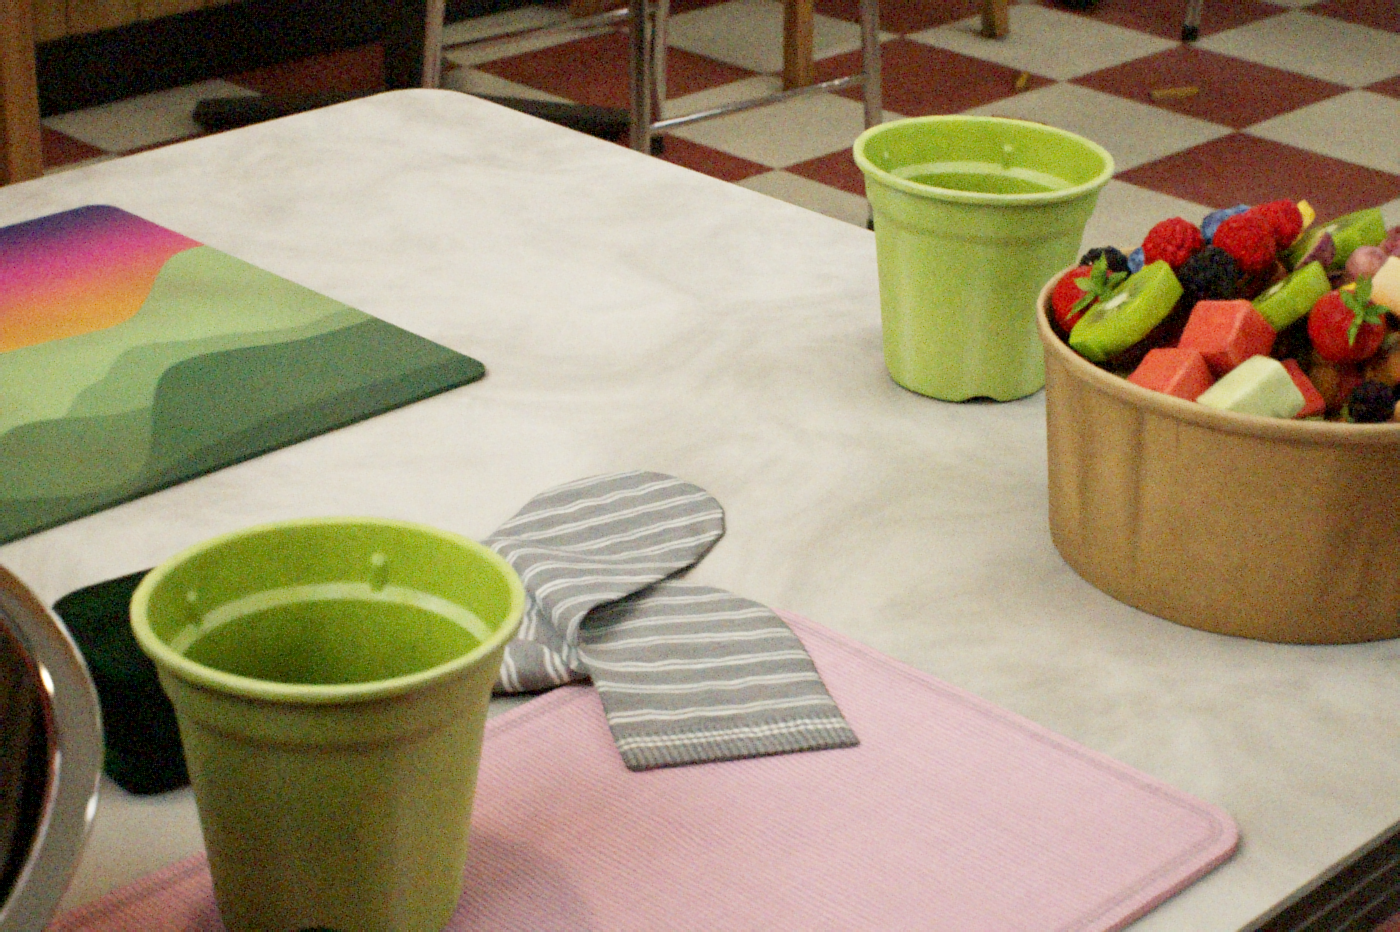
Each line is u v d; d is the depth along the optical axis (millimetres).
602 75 4033
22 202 1195
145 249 1140
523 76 4017
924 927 710
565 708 806
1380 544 847
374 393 1013
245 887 678
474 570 705
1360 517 841
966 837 749
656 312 1101
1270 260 887
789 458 979
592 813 754
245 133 1290
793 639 844
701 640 839
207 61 3938
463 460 969
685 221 1199
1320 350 852
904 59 4157
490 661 666
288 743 646
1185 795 772
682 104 3918
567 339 1073
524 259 1151
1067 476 893
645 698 805
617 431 995
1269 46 4283
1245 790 784
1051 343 879
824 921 711
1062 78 4093
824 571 899
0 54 1644
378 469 960
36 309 1077
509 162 1264
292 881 670
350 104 1335
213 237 1163
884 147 1044
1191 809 766
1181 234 891
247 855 672
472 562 705
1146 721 817
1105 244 3448
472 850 736
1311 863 750
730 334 1083
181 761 763
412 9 3664
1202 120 3927
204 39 3922
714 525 923
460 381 1026
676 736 788
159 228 1163
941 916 714
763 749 783
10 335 1052
